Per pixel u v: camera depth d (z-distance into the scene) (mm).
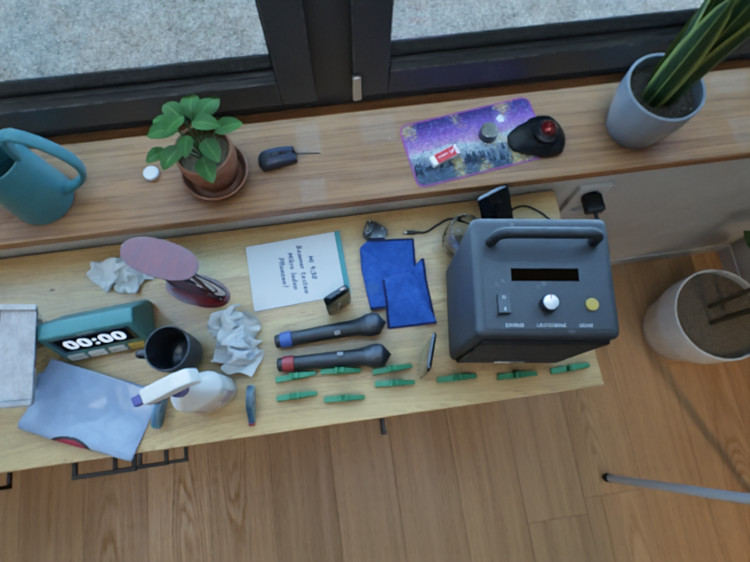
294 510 1752
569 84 1142
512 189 1185
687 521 1764
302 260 1151
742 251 1911
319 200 1056
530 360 1025
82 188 1054
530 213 1195
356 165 1079
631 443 1831
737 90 1145
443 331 1117
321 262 1151
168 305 1122
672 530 1756
